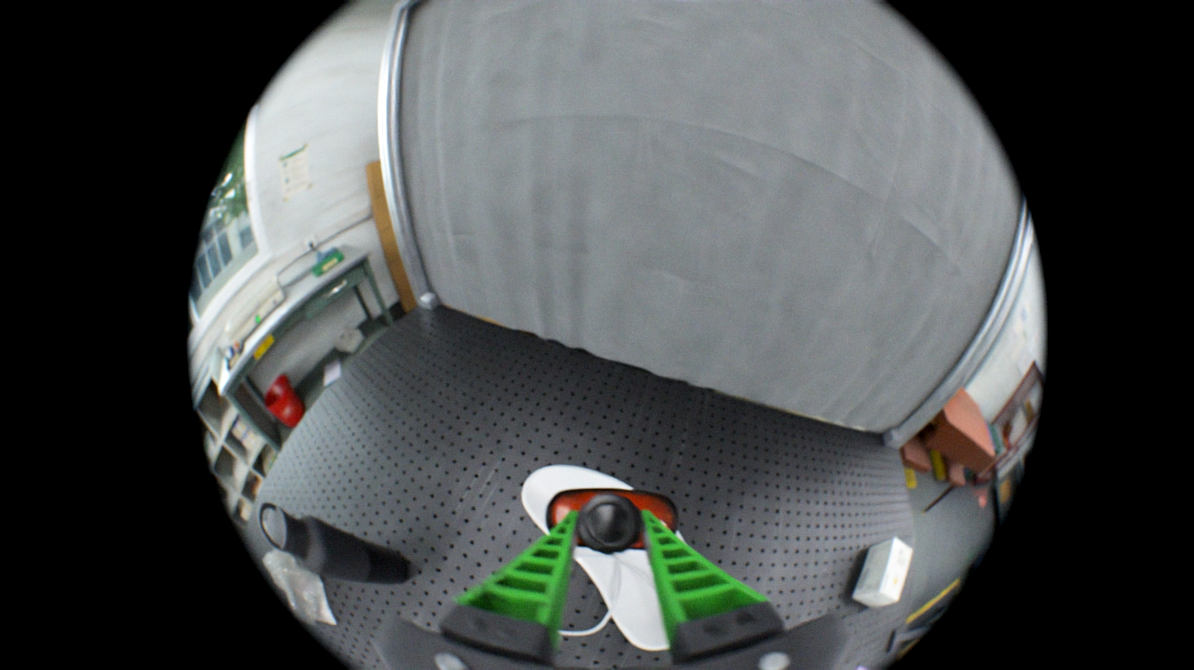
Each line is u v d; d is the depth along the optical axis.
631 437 0.432
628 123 0.275
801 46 0.120
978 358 0.158
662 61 0.206
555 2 0.150
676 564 0.070
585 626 0.188
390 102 0.265
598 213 0.378
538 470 0.330
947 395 0.242
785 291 0.349
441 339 0.559
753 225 0.313
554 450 0.397
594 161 0.329
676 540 0.087
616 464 0.390
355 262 0.830
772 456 0.409
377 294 1.040
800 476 0.372
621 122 0.277
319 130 0.421
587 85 0.252
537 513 0.283
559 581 0.059
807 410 0.479
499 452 0.377
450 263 0.554
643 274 0.424
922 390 0.315
